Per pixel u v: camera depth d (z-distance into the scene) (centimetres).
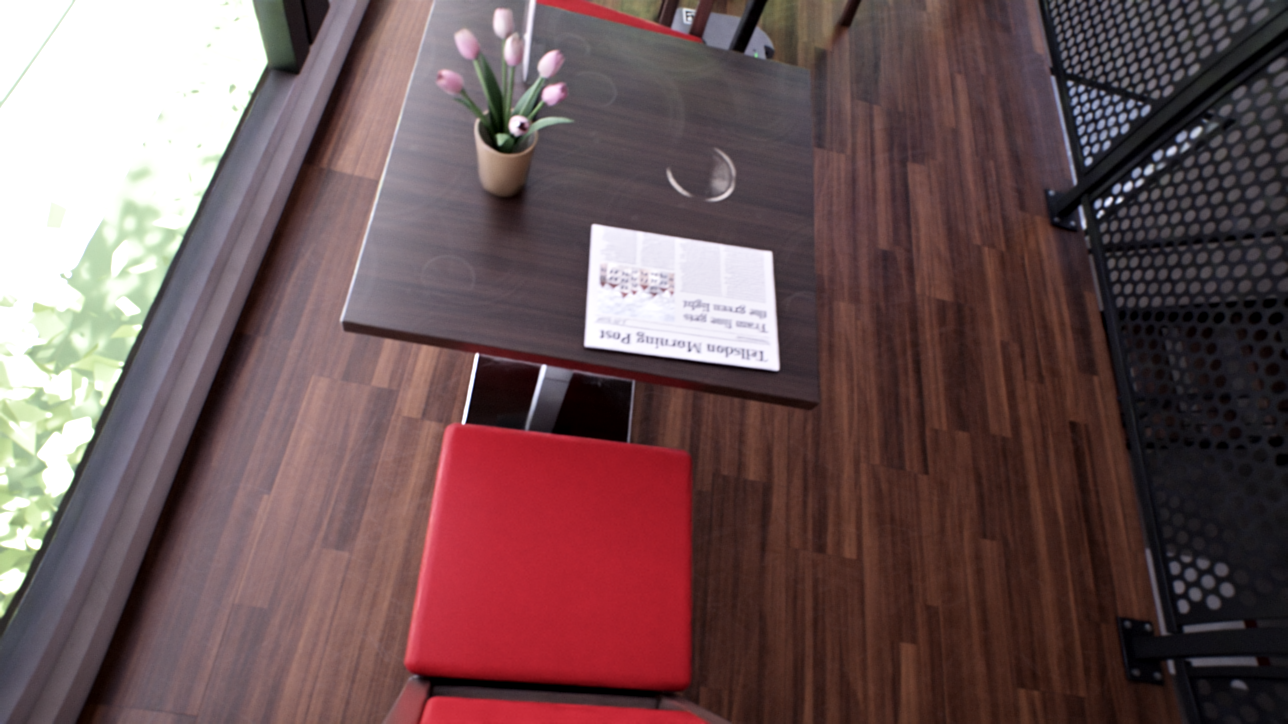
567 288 106.5
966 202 238.7
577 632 111.5
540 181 113.6
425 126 113.2
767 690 161.2
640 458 125.6
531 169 114.2
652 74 128.4
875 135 242.9
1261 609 158.1
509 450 121.2
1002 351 215.7
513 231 108.7
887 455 192.6
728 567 170.8
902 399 201.1
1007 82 270.1
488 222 108.4
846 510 183.4
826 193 227.4
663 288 109.3
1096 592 188.8
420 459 166.0
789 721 159.4
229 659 142.0
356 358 172.9
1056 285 231.7
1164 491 186.2
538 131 117.6
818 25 260.4
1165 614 177.8
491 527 115.2
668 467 126.1
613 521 119.6
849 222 224.4
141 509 142.4
